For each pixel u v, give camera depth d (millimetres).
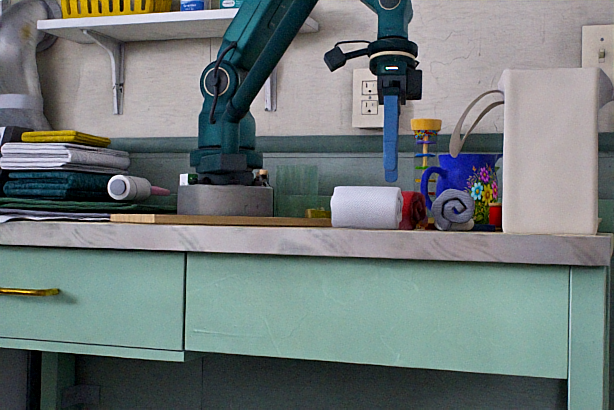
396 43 1221
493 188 1439
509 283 1091
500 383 1696
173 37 1924
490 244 1066
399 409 1757
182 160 1929
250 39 1367
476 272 1105
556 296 1073
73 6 1876
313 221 1308
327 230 1133
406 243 1099
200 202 1346
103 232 1239
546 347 1075
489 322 1098
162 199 1922
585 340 1058
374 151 1786
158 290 1245
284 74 1858
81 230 1250
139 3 1825
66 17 1885
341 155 1812
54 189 1704
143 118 1964
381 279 1144
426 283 1124
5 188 1740
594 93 1078
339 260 1163
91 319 1279
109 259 1272
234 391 1873
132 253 1260
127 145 1966
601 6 1657
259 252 1162
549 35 1686
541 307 1078
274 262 1192
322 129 1827
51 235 1266
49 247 1306
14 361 1900
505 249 1060
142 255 1255
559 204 1085
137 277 1257
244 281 1205
